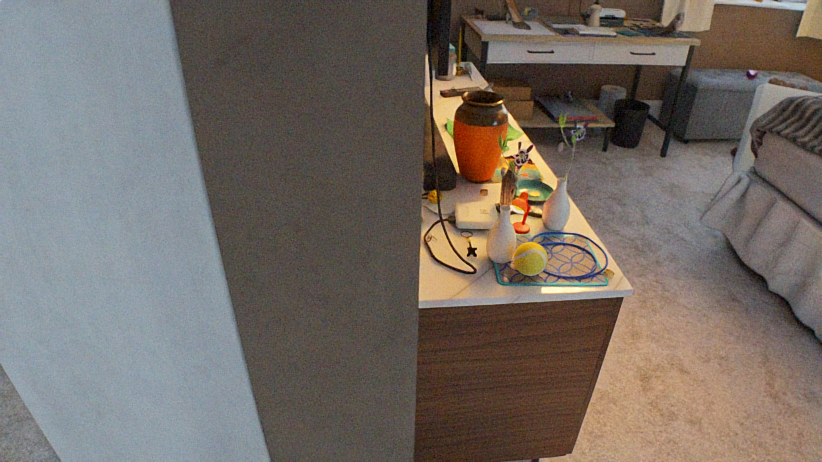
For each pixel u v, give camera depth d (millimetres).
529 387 1163
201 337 735
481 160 1324
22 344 721
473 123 1269
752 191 2162
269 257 574
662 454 1487
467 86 2091
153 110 551
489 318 1036
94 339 724
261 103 479
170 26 506
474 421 1216
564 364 1129
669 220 2605
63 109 541
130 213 618
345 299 614
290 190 531
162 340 733
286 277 591
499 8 3137
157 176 594
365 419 739
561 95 3333
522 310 1031
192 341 738
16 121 543
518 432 1254
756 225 2170
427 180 1313
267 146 503
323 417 730
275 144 502
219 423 842
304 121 492
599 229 2532
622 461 1473
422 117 498
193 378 780
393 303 623
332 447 771
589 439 1541
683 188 2900
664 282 2179
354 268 591
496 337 1067
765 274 2136
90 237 632
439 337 1054
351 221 556
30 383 766
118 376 768
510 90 3137
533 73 3524
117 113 549
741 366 1768
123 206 612
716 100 3244
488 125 1265
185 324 720
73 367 752
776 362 1777
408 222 562
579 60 2878
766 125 2090
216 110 479
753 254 2167
